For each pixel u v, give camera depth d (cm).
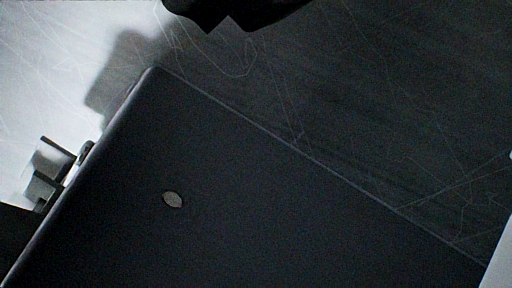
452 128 19.7
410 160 20.2
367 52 19.4
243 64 20.1
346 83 19.8
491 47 18.8
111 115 21.4
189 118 19.9
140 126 19.2
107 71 20.9
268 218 19.1
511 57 18.7
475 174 20.0
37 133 22.0
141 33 20.3
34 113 21.8
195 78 20.5
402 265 19.8
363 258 19.5
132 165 18.5
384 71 19.5
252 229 18.8
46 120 21.8
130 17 20.2
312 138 20.5
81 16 20.5
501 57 18.8
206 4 11.9
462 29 18.7
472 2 18.4
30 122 22.0
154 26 20.2
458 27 18.7
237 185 19.3
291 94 20.2
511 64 18.8
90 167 18.1
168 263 17.5
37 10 20.7
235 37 19.9
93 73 21.0
